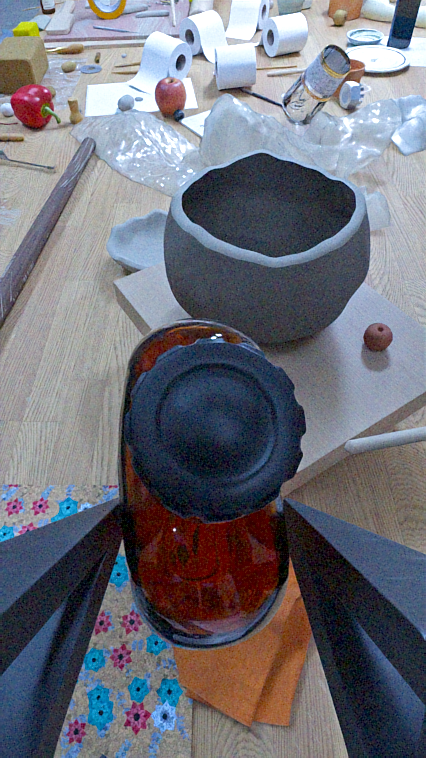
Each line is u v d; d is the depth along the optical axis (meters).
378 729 0.089
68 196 0.844
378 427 0.454
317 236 0.531
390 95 1.109
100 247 0.776
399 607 0.073
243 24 1.389
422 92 1.115
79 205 0.854
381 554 0.095
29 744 0.087
